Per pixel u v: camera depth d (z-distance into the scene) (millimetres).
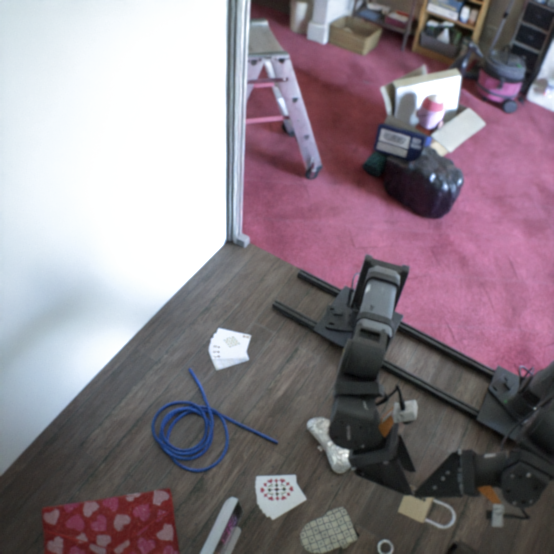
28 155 759
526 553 1042
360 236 2714
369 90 3693
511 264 2681
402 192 2820
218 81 1118
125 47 827
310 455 1163
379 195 2938
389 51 4153
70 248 952
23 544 978
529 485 700
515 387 1273
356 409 737
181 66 982
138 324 1319
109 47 796
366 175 3045
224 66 1110
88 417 1173
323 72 3806
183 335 1339
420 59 4117
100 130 874
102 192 959
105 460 1113
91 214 960
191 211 1291
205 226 1395
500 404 1250
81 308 1069
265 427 1198
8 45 633
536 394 1105
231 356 1293
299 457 1158
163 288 1349
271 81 2441
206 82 1081
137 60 868
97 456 1117
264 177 2954
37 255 880
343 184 2973
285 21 4360
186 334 1342
